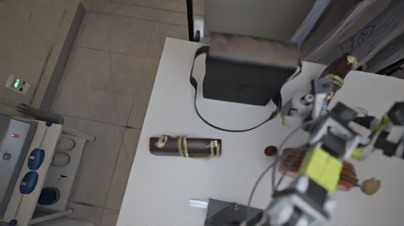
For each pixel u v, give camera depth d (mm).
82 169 1663
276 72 619
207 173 826
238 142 855
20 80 1435
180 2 2032
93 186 1632
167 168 831
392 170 829
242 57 593
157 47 1917
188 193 809
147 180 820
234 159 839
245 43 602
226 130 845
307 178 468
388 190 811
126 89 1821
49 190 1458
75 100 1798
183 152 718
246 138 859
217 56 597
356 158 608
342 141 520
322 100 606
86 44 1925
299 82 917
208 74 708
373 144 602
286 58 594
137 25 1972
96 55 1899
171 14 2000
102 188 1629
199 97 901
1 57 1318
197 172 827
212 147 708
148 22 1980
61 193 1497
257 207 797
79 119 1759
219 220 754
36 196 1189
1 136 1148
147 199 804
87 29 1962
